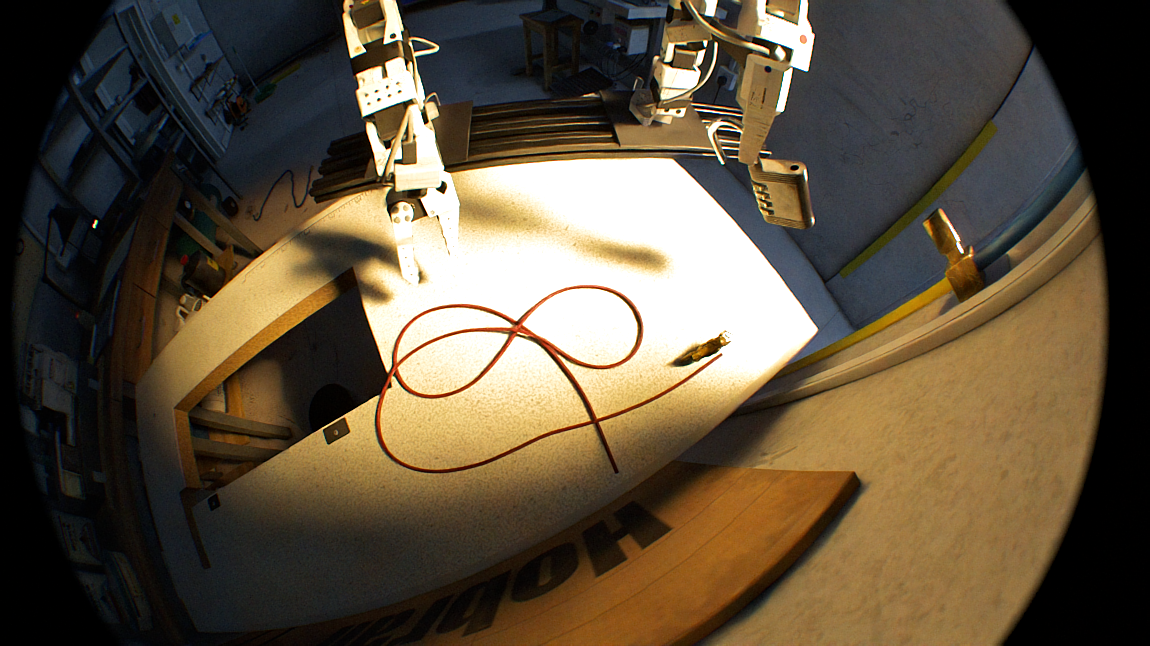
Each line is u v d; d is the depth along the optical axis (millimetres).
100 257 403
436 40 2142
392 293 380
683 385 341
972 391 78
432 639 190
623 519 310
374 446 314
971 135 329
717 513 199
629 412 331
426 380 342
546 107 469
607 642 119
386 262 397
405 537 279
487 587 290
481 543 281
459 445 318
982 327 95
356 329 1167
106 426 204
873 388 195
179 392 316
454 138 433
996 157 262
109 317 299
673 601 129
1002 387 55
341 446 311
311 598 234
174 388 317
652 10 798
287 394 1061
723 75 1124
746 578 112
